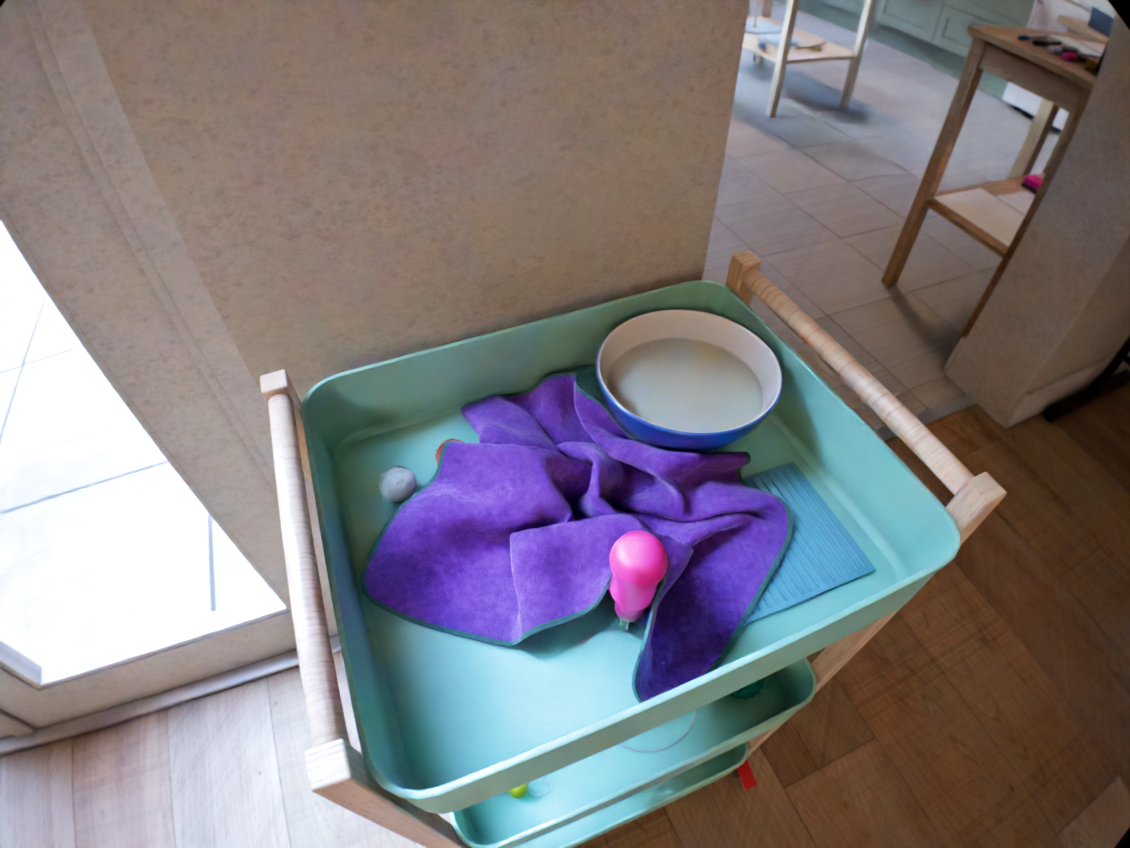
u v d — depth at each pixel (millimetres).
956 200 1576
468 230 508
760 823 879
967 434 1396
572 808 582
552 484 430
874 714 981
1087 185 1041
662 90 481
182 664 975
